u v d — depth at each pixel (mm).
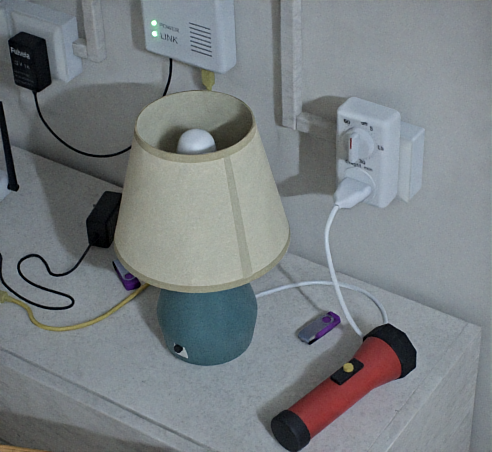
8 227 1749
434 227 1548
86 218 1760
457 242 1541
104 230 1686
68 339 1572
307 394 1431
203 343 1491
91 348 1559
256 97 1599
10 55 1711
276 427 1411
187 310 1478
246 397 1487
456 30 1381
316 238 1673
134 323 1591
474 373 1604
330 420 1422
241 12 1538
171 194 1350
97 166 1846
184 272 1384
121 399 1490
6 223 1756
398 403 1473
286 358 1536
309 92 1545
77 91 1783
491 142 1434
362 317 1588
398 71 1454
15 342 1571
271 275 1656
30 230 1743
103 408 1484
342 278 1647
